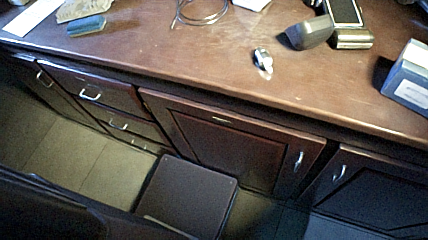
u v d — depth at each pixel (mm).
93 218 351
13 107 1853
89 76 746
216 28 579
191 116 684
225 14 607
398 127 381
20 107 1836
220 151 832
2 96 1963
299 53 501
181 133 847
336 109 418
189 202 1010
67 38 669
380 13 546
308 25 432
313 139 524
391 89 395
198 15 620
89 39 643
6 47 882
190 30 589
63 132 1616
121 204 1285
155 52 563
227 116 590
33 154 1551
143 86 665
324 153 595
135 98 741
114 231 376
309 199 927
